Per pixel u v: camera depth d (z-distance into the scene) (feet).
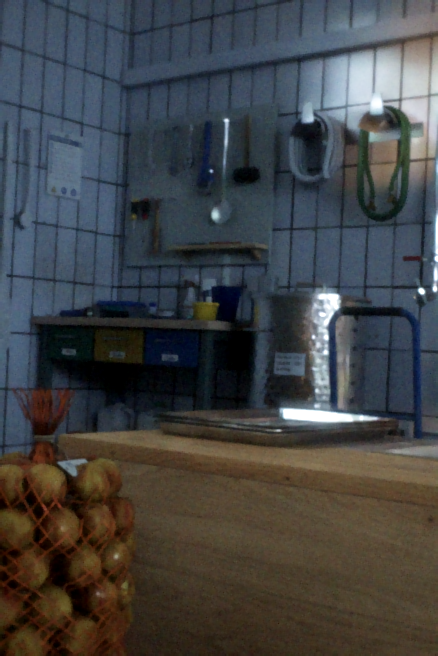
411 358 12.963
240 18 14.943
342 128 13.603
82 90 15.568
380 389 13.225
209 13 15.321
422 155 12.982
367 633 5.538
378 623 5.499
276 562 5.935
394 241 13.193
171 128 15.576
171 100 15.735
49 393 5.572
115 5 16.075
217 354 13.255
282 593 5.899
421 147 12.996
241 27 14.924
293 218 14.200
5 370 14.541
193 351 13.000
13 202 14.572
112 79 16.078
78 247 15.593
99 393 16.032
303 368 12.049
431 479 5.552
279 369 12.147
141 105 16.131
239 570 6.101
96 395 15.982
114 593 5.447
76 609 5.525
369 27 13.325
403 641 5.401
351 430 7.634
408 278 13.035
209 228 15.020
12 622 5.087
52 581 5.373
